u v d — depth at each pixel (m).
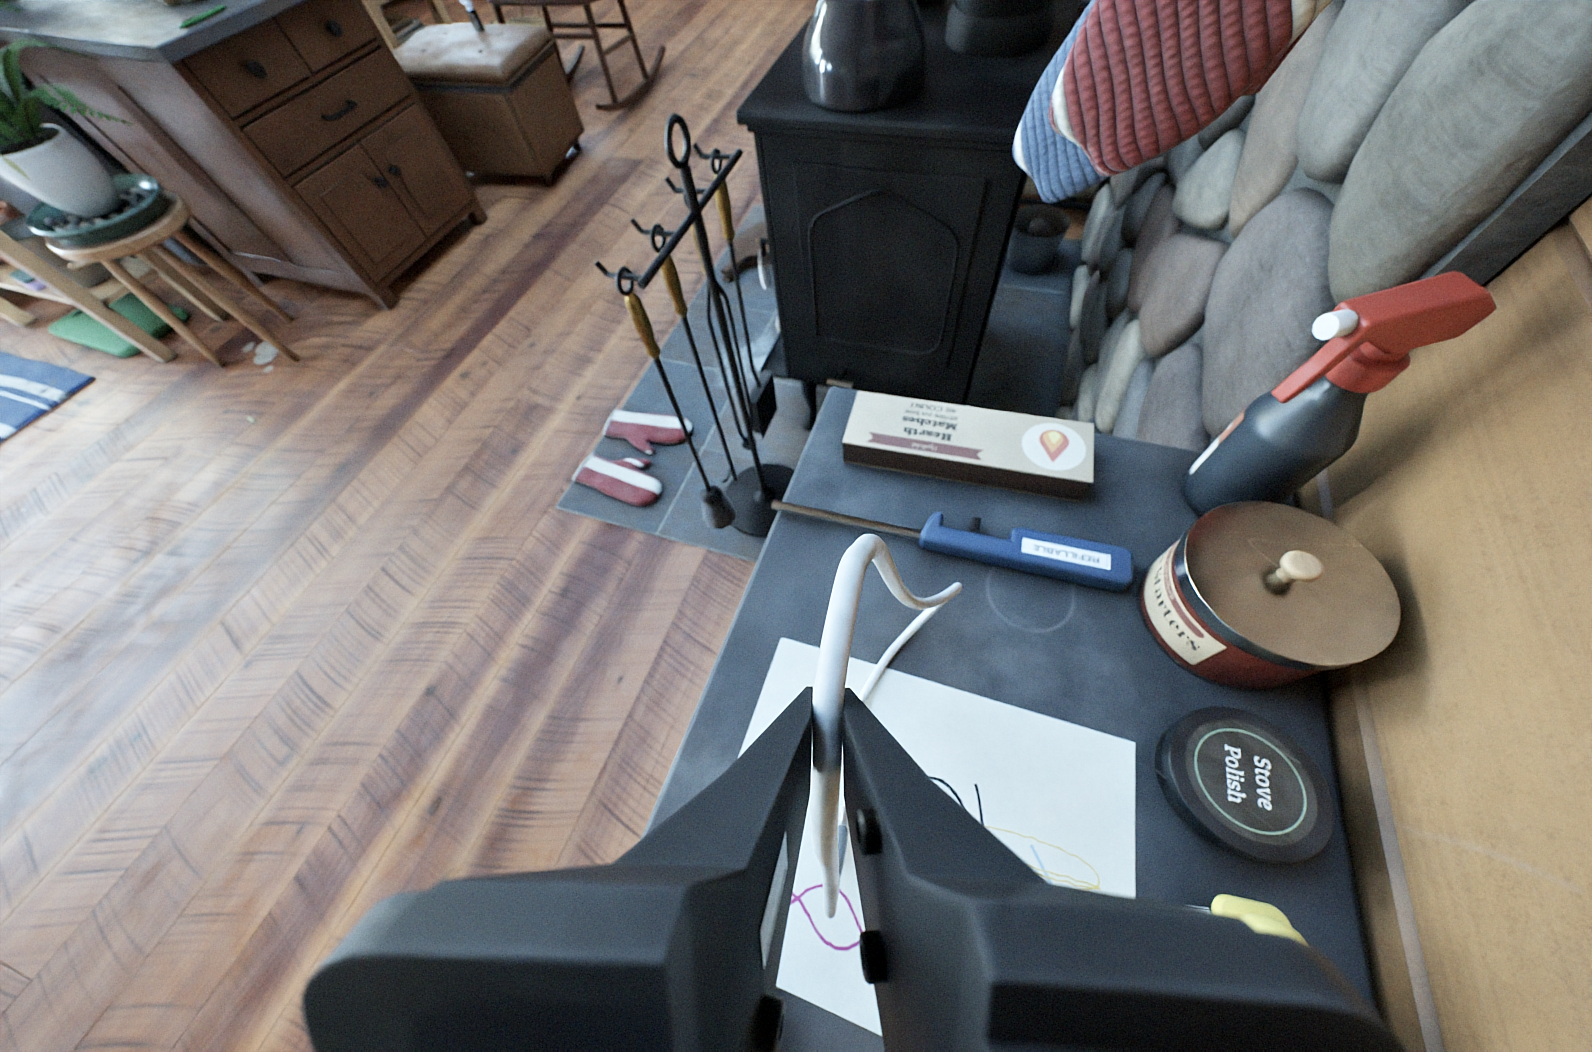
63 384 1.815
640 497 1.400
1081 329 1.427
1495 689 0.304
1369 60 0.464
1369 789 0.360
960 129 0.798
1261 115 0.671
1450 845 0.307
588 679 1.187
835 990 0.335
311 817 1.082
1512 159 0.327
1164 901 0.348
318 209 1.679
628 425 1.538
